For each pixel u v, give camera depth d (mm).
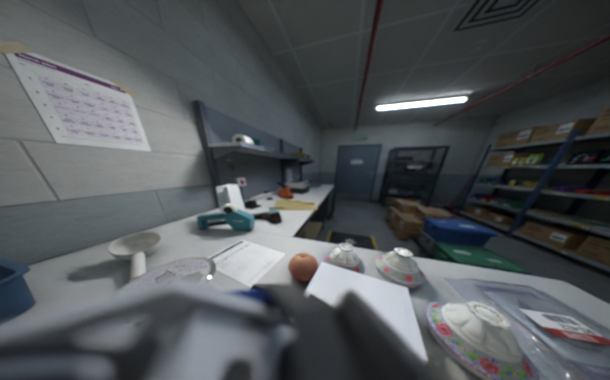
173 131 661
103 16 449
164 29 589
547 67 1325
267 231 604
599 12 953
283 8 946
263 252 451
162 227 634
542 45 1207
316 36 1144
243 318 60
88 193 462
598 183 1556
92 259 411
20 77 349
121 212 536
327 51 1289
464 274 365
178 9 625
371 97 2108
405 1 900
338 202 3965
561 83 1729
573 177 1733
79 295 296
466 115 2769
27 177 371
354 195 4093
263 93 1261
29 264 386
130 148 537
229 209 564
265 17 1003
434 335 226
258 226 655
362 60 1392
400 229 1903
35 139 374
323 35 1135
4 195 348
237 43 938
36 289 309
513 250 1662
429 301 290
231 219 578
